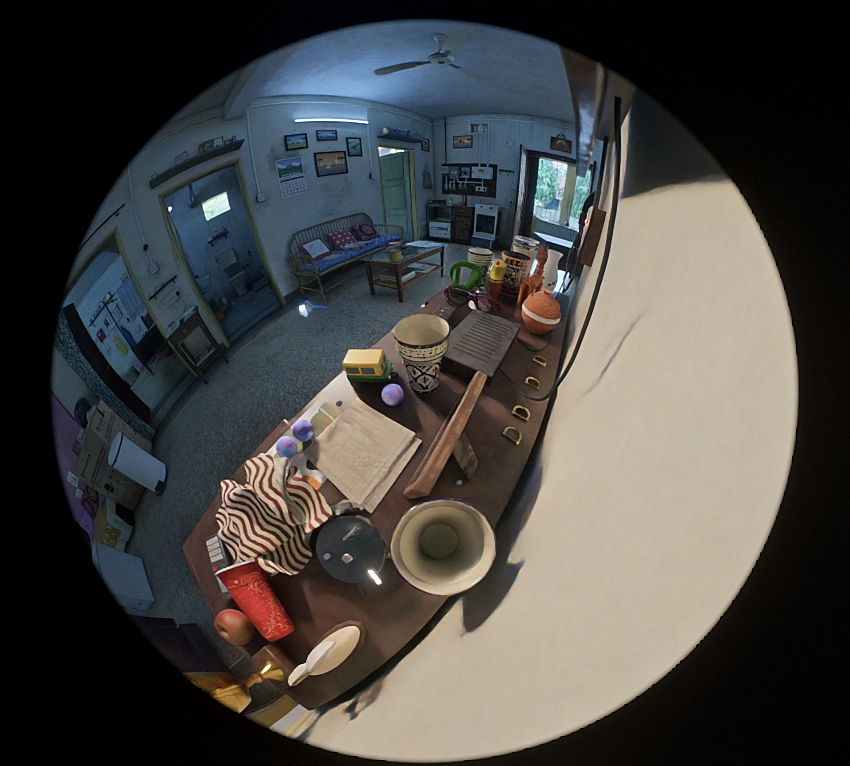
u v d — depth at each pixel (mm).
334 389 375
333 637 107
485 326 422
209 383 1425
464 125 1652
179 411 1209
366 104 918
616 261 186
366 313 1872
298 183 1368
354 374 355
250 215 1203
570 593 54
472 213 2910
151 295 635
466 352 371
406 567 132
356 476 271
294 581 171
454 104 1099
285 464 242
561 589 62
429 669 69
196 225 1459
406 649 136
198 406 1246
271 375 1424
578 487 122
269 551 173
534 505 187
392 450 295
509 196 2508
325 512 207
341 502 220
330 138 1139
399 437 307
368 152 1660
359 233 2374
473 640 79
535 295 411
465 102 1005
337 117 913
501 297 581
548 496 167
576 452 159
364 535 196
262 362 1536
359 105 883
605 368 166
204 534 177
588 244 346
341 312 1924
